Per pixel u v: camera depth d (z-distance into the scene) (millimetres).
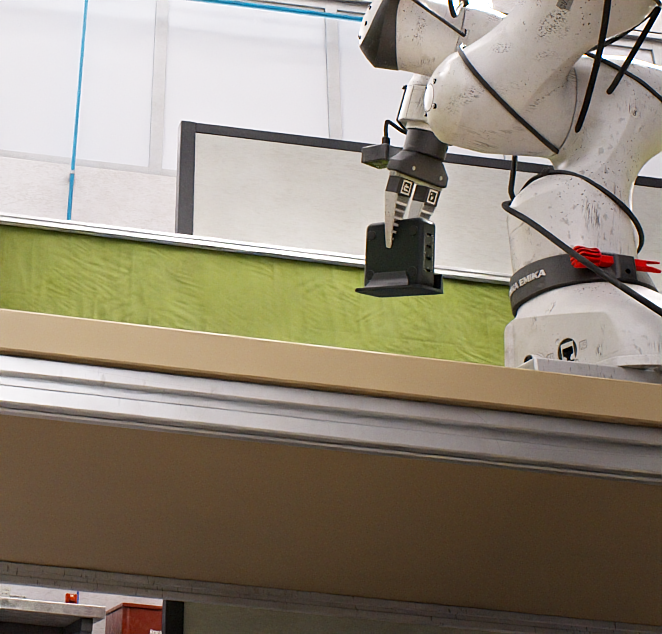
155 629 3813
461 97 1022
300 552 1488
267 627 2144
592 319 859
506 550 1329
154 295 2184
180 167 2573
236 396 751
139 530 1427
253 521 1288
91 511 1319
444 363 768
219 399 757
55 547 1655
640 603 1690
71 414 755
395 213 1370
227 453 968
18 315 747
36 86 5516
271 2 5888
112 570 1871
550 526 1161
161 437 933
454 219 2591
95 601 4414
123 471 1080
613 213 952
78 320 751
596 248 908
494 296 2273
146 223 5185
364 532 1294
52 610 3654
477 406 767
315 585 1825
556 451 760
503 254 2563
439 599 1862
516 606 1864
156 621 3824
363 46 1290
